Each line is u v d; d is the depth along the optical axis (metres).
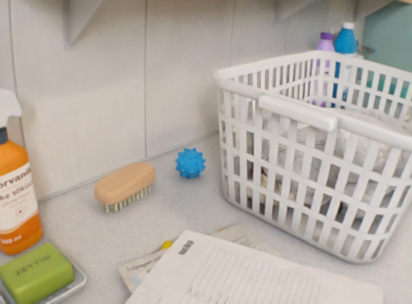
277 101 0.466
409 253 0.523
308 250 0.533
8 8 0.455
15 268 0.399
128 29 0.626
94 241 0.526
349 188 0.578
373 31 1.416
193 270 0.460
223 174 0.629
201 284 0.439
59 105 0.577
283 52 1.025
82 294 0.430
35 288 0.386
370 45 1.446
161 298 0.416
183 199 0.643
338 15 1.221
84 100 0.611
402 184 0.417
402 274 0.480
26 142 0.552
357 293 0.432
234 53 0.865
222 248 0.505
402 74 0.728
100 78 0.619
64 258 0.428
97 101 0.631
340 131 0.564
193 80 0.794
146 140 0.753
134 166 0.648
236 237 0.531
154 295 0.419
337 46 1.045
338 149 0.562
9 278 0.383
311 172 0.613
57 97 0.569
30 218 0.482
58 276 0.410
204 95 0.837
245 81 0.647
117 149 0.703
